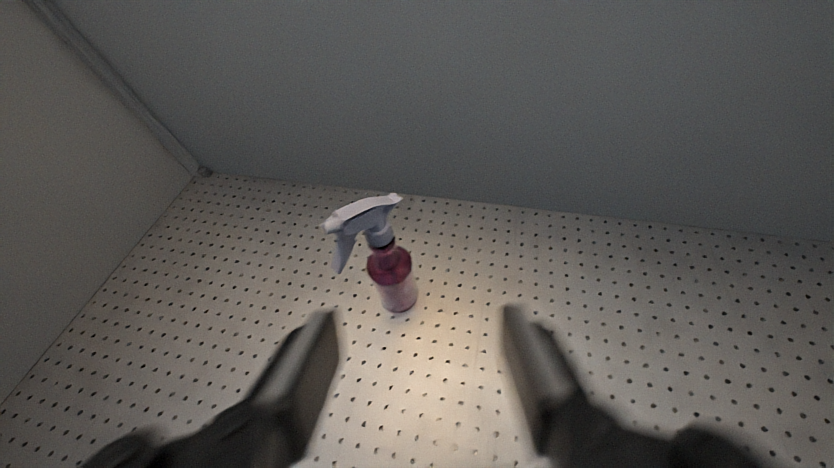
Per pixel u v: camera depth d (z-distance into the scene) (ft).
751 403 1.293
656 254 1.710
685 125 1.311
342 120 1.683
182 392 1.490
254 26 1.348
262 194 2.210
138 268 1.925
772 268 1.615
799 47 1.017
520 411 0.265
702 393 1.326
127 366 1.582
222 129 1.951
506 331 0.305
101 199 1.811
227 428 0.190
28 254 1.544
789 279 1.575
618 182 1.639
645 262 1.688
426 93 1.441
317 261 1.854
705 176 1.497
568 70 1.226
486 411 1.349
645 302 1.565
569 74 1.238
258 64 1.502
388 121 1.623
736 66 1.097
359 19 1.232
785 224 1.638
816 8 0.932
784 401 1.288
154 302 1.780
